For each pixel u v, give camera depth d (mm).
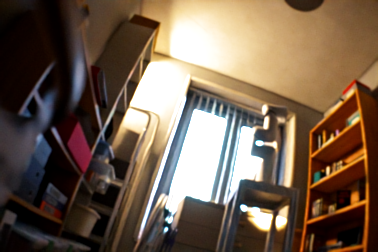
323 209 1906
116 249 1746
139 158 2155
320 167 2314
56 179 1238
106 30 1713
